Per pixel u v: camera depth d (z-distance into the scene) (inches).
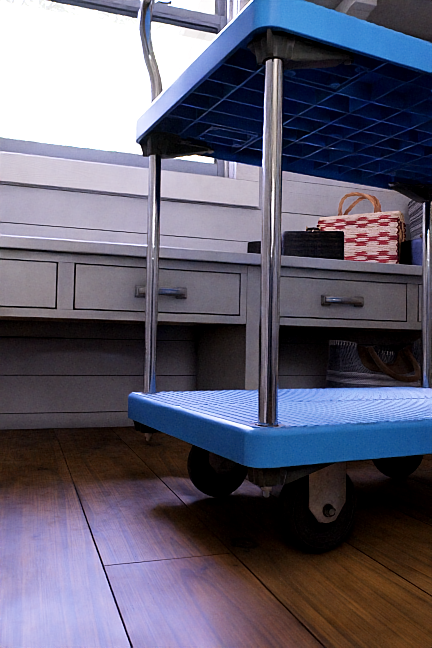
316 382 86.15
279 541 33.80
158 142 43.39
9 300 55.34
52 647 21.68
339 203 81.43
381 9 84.78
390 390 50.87
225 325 69.36
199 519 37.87
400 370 71.51
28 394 73.33
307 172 51.35
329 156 49.71
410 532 35.95
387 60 30.52
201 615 24.46
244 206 83.06
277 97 28.32
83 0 79.68
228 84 34.98
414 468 50.30
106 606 25.10
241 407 35.03
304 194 86.27
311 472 28.70
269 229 28.12
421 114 38.88
